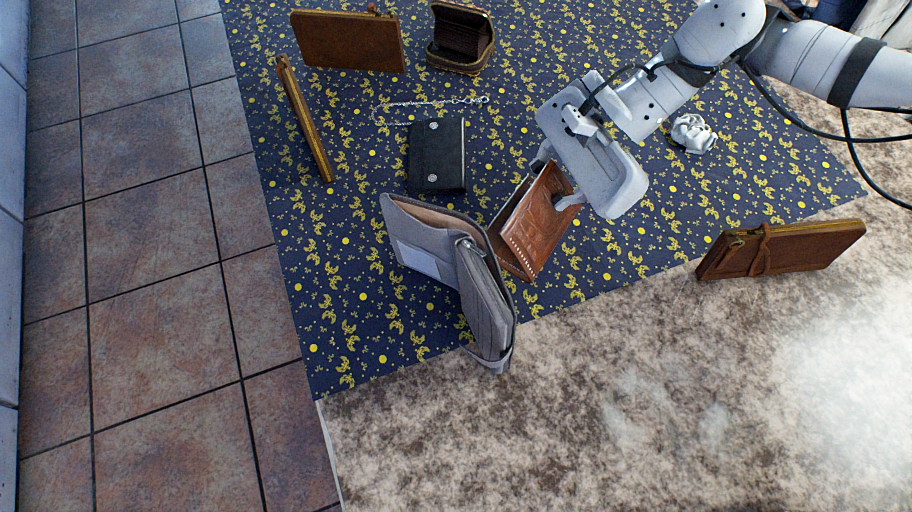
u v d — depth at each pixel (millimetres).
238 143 2159
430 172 919
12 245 1847
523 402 750
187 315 1804
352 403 754
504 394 756
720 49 633
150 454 1592
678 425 731
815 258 802
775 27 657
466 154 959
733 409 740
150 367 1720
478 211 901
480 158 954
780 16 663
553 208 777
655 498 688
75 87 2330
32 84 2343
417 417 743
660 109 686
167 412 1650
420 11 1148
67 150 2160
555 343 790
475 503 690
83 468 1577
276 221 899
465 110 1009
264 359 1726
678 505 684
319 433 1613
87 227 1981
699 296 821
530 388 759
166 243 1941
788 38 607
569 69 1056
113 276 1881
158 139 2178
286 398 1665
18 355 1698
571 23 1120
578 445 721
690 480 698
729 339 788
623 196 691
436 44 1061
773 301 815
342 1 1169
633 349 783
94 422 1640
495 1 1158
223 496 1533
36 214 2014
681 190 914
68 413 1655
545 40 1097
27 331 1788
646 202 903
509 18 1131
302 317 816
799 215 886
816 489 690
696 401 746
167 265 1898
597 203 711
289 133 991
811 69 600
